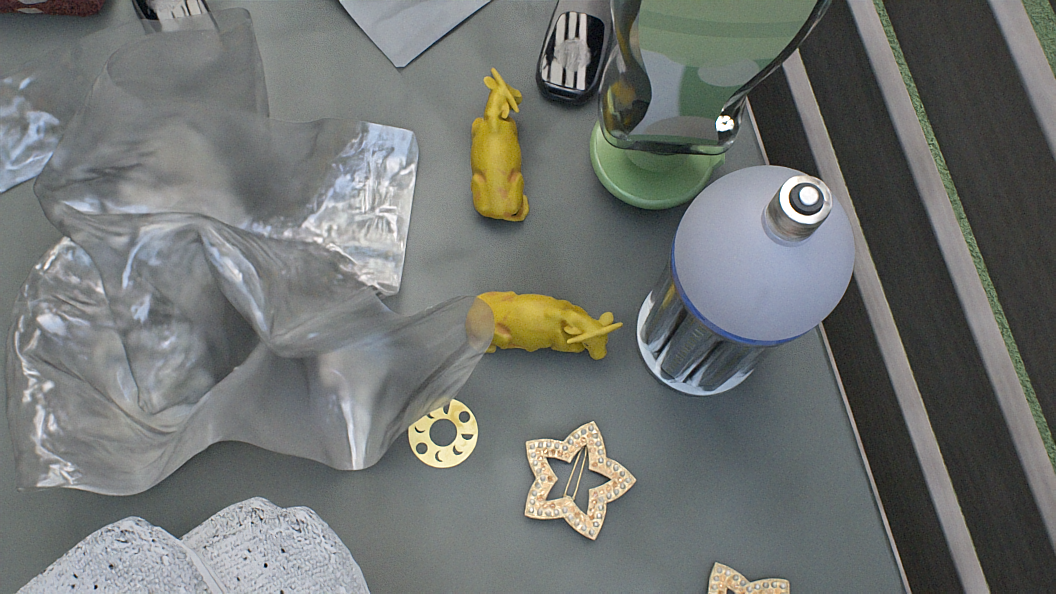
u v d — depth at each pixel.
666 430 0.480
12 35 0.542
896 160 0.633
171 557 0.317
